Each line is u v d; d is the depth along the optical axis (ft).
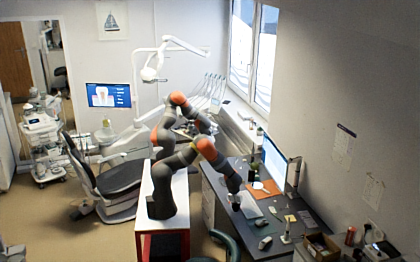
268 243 8.899
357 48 7.634
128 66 15.822
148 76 12.041
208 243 12.271
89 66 15.304
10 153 15.423
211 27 16.254
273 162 9.894
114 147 14.085
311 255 8.083
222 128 15.252
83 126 16.328
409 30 5.329
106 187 12.938
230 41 16.422
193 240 12.388
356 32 7.604
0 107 14.856
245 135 13.096
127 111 16.684
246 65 15.149
